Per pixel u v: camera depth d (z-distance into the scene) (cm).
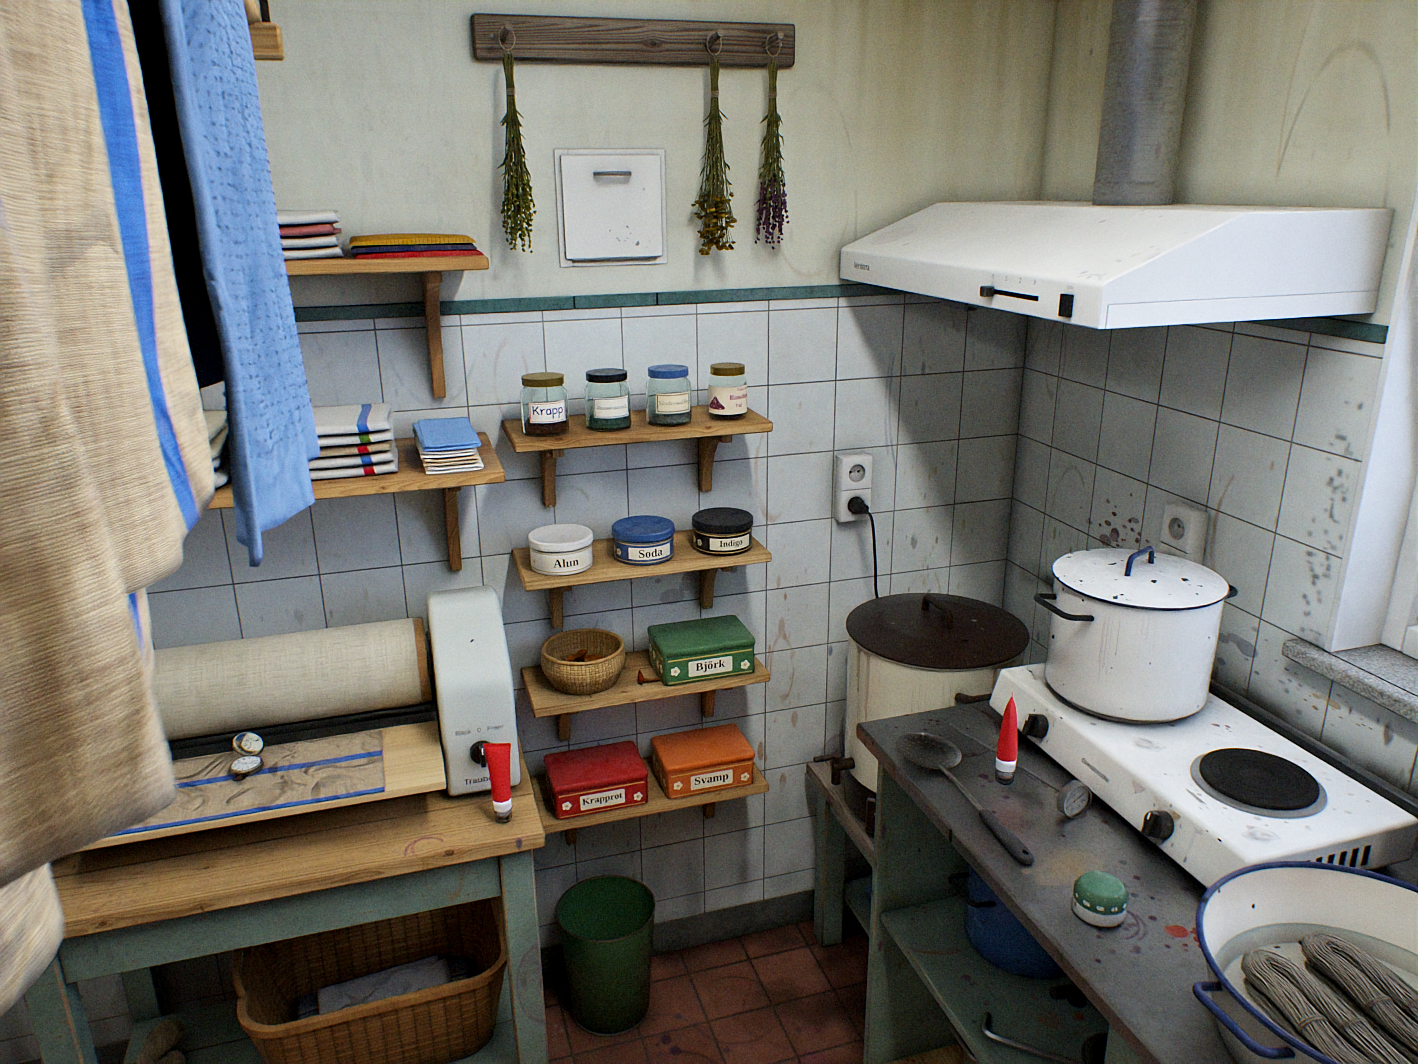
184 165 62.6
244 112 64.8
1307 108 151.5
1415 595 154.7
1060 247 149.5
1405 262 139.6
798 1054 216.6
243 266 60.3
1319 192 151.1
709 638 205.9
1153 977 120.0
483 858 169.3
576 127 183.3
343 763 168.0
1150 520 192.7
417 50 172.1
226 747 173.6
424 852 163.3
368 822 171.4
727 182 187.4
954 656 193.7
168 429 37.7
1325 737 160.2
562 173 184.0
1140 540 195.9
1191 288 134.2
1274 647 167.9
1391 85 138.8
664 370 185.7
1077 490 212.6
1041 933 128.3
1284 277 138.1
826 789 227.2
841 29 192.0
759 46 186.3
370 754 170.5
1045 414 220.3
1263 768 144.6
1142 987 118.5
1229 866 129.8
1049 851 142.6
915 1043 202.1
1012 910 134.3
